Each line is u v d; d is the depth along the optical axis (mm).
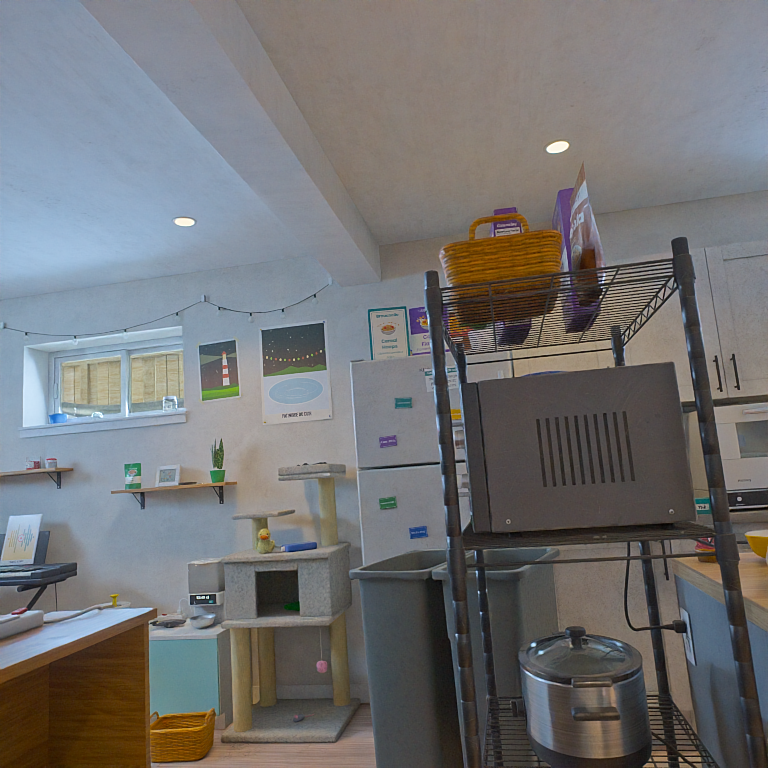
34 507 3808
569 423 1073
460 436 1145
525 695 1224
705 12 1909
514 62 2077
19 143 2327
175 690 3059
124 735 1215
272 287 3704
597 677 1109
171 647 3092
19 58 1885
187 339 3764
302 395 3573
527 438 1083
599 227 3382
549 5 1832
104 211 2927
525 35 1951
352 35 1894
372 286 3584
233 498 3571
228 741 2875
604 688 1105
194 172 2633
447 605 1800
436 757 1790
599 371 1076
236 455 3603
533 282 1105
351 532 3414
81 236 3184
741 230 3239
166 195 2817
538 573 1890
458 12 1832
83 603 3660
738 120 2545
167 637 3102
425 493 2627
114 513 3700
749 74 2240
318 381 3567
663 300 1157
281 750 2754
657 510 1028
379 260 3579
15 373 3964
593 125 2500
